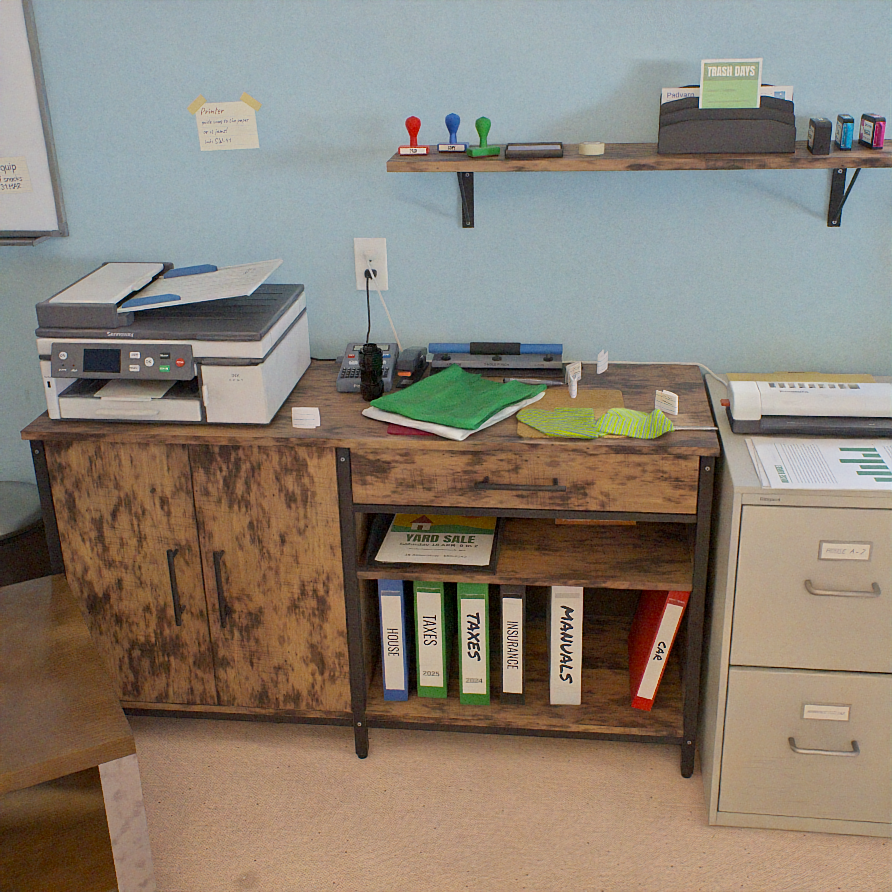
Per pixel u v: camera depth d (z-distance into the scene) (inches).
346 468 86.03
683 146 85.71
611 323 97.84
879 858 84.66
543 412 87.31
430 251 97.34
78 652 80.42
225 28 92.38
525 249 96.29
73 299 85.92
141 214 99.19
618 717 93.19
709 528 84.32
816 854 85.13
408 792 92.39
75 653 80.32
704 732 91.87
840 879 82.84
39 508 103.00
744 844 86.20
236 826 89.34
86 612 94.03
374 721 94.76
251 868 85.18
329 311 100.50
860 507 76.48
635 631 100.23
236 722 101.53
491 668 100.05
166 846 87.57
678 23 88.18
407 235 97.05
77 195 99.24
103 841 79.03
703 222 93.67
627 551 91.70
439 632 93.71
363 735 95.35
